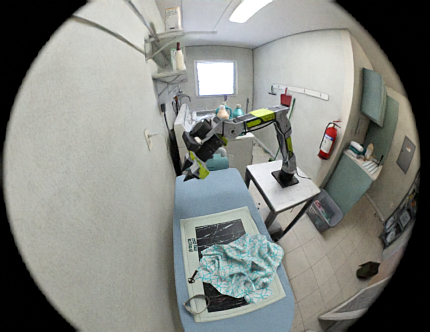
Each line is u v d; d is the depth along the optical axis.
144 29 0.319
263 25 0.741
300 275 0.713
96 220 0.181
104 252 0.167
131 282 0.201
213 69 2.154
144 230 0.405
